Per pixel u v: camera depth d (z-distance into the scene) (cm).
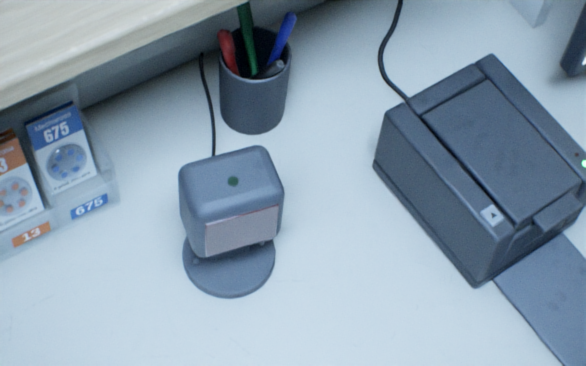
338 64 117.8
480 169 99.2
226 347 100.1
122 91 114.1
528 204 97.6
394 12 122.2
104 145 110.5
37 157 102.8
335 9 121.8
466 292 104.6
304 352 100.3
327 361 100.0
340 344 101.0
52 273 102.7
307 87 115.9
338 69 117.4
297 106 114.5
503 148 100.6
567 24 123.2
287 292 103.4
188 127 112.3
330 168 110.8
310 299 103.2
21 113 99.9
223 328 101.0
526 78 118.6
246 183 91.7
